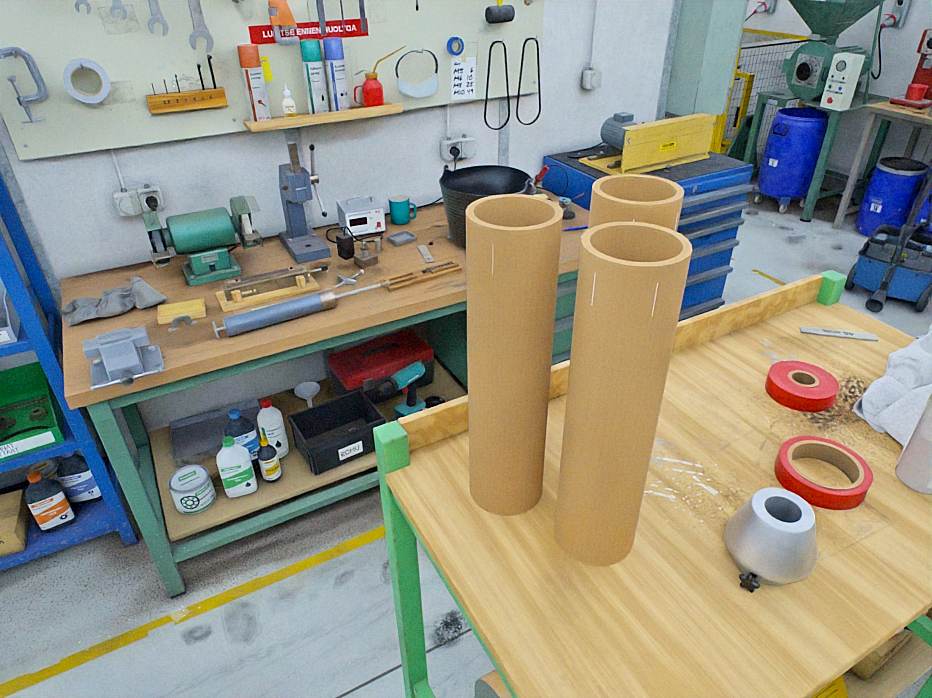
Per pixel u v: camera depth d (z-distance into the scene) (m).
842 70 4.188
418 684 1.083
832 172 5.124
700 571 0.682
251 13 1.993
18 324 1.861
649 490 0.781
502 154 2.742
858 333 1.071
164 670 1.899
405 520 0.868
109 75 1.891
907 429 0.844
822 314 1.132
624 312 0.515
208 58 1.976
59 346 2.192
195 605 2.080
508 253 0.563
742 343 1.055
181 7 1.897
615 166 2.627
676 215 0.621
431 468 0.815
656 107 3.042
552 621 0.634
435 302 2.005
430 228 2.455
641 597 0.656
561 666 0.596
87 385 1.620
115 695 1.837
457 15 2.313
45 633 2.001
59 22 1.776
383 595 2.108
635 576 0.678
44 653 1.946
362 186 2.503
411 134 2.498
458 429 0.867
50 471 2.268
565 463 0.647
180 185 2.176
